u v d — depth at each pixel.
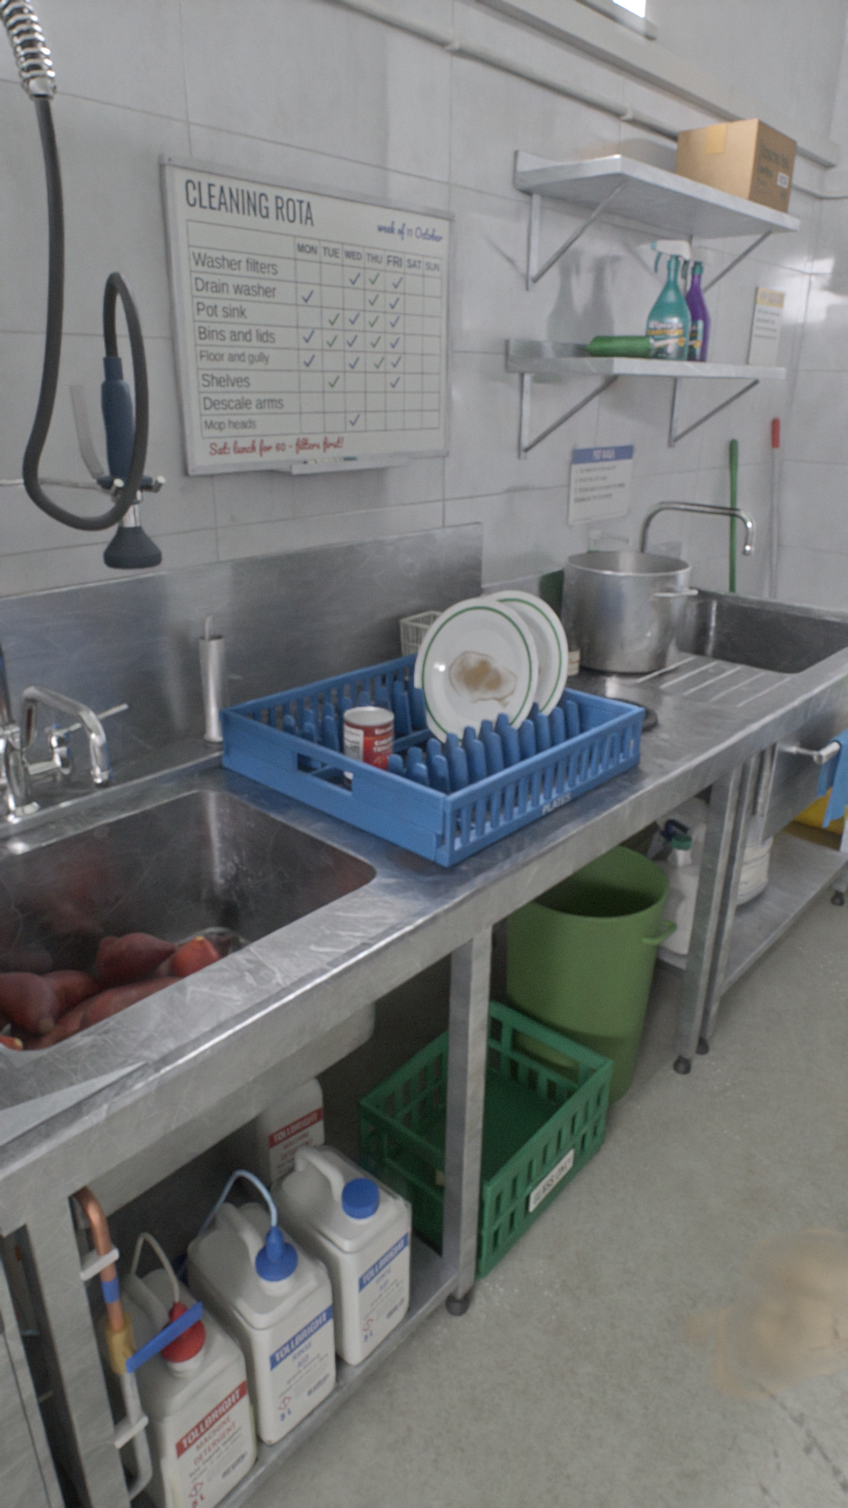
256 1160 1.521
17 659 1.362
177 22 1.301
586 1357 1.455
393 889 1.158
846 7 2.756
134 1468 1.150
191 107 1.350
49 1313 0.841
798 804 2.039
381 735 1.379
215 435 1.520
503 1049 1.919
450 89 1.703
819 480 3.216
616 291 2.262
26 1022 1.103
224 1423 1.107
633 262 2.282
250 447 1.577
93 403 1.365
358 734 1.374
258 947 1.036
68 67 1.212
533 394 2.129
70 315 1.304
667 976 2.407
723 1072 2.071
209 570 1.572
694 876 2.106
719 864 1.846
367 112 1.582
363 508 1.829
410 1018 2.236
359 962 0.985
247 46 1.388
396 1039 2.164
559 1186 1.693
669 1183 1.779
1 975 1.165
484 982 1.271
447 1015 2.249
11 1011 1.122
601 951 1.773
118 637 1.477
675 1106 1.972
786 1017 2.254
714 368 2.165
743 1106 1.973
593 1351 1.464
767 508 3.287
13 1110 0.775
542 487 2.252
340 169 1.573
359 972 0.987
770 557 3.256
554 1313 1.525
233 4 1.353
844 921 2.663
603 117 2.049
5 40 1.148
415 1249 1.501
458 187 1.785
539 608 1.564
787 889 2.478
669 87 2.174
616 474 2.478
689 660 2.136
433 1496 1.266
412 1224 1.634
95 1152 0.779
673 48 2.177
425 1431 1.347
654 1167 1.816
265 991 0.962
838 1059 2.114
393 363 1.767
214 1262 1.212
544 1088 1.874
